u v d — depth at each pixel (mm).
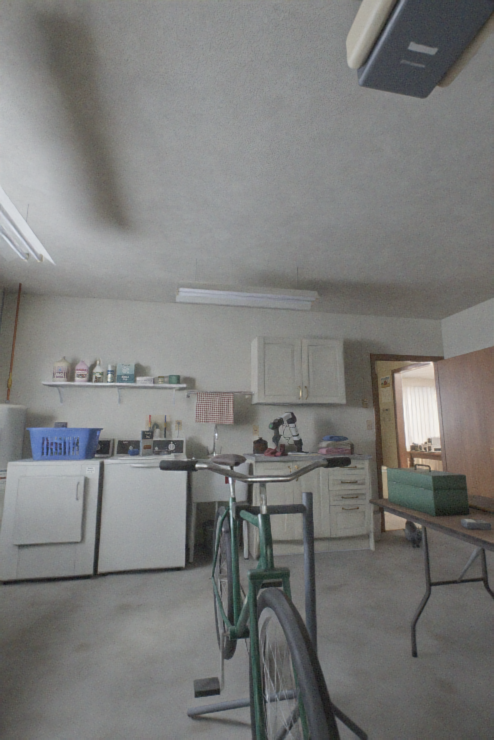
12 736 1379
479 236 2765
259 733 803
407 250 2980
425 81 1254
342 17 1294
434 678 1702
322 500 3530
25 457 3624
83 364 3720
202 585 2759
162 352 4062
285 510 1420
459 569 3050
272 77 1516
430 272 3394
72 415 3773
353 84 1548
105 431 3809
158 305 4142
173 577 2913
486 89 1569
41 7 1258
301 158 1971
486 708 1512
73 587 2724
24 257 2401
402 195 2283
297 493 3494
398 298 4059
